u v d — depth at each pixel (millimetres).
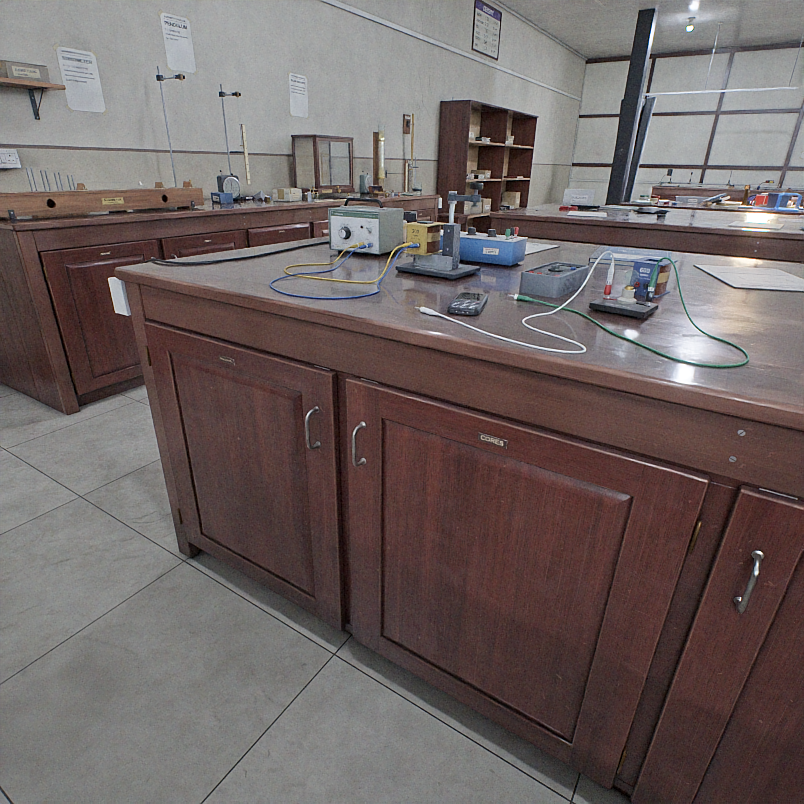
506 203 7785
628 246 2662
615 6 6504
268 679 1235
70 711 1154
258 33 3723
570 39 8226
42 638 1328
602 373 689
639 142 8024
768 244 2340
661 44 8427
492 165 6892
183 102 3381
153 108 3229
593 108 9868
